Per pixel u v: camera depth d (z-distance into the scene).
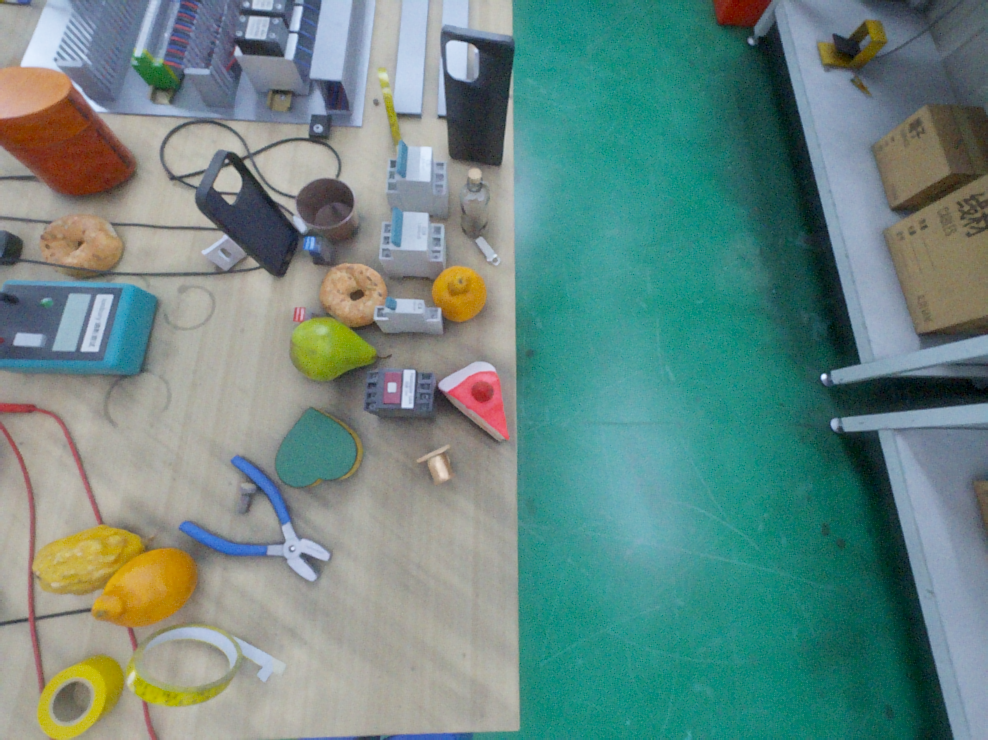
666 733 1.076
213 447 0.423
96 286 0.418
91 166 0.449
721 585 1.183
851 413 1.352
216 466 0.419
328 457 0.406
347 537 0.409
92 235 0.447
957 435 1.146
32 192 0.487
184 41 0.522
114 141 0.467
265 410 0.437
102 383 0.433
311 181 0.470
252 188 0.401
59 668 0.365
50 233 0.445
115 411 0.426
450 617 0.396
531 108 1.609
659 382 1.337
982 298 1.065
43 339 0.396
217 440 0.425
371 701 0.373
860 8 1.601
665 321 1.398
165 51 0.509
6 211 0.478
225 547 0.390
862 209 1.337
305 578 0.390
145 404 0.430
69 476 0.407
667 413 1.311
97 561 0.342
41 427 0.418
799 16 1.566
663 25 1.780
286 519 0.401
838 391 1.370
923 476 1.108
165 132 0.521
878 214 1.336
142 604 0.328
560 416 1.286
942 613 1.016
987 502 1.077
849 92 1.475
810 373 1.381
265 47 0.482
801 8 1.578
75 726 0.340
